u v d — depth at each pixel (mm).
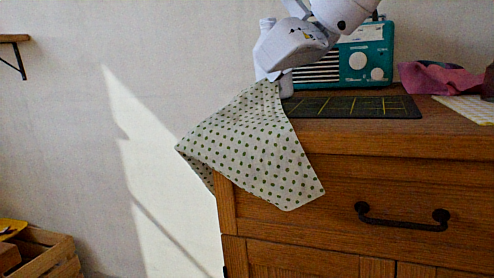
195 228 1164
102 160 1236
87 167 1280
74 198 1370
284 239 522
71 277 1479
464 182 398
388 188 441
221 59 927
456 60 718
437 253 437
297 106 584
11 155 1442
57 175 1365
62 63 1160
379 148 402
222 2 875
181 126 1050
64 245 1357
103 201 1306
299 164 438
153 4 953
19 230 1448
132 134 1139
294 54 483
